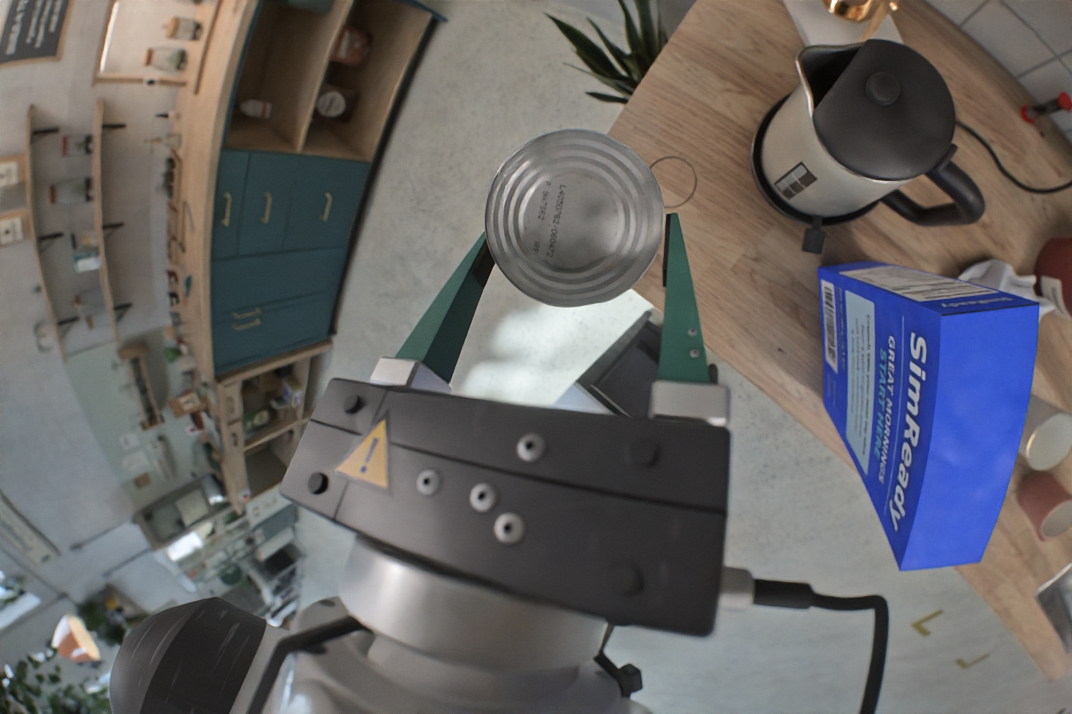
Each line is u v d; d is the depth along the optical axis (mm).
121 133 937
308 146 1434
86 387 1362
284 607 6075
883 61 178
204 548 3268
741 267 464
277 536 4234
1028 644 328
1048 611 302
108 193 1037
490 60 1378
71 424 1336
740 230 450
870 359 275
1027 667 865
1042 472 308
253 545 3943
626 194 134
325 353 2574
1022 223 275
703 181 451
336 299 2272
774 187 383
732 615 1728
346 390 101
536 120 1389
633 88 765
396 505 77
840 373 373
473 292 154
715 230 464
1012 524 352
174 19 695
